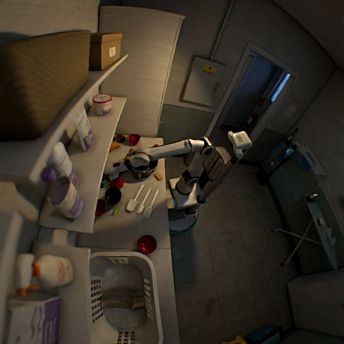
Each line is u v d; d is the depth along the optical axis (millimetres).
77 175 542
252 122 3262
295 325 1026
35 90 152
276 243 2003
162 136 2253
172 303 652
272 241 2016
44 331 153
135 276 709
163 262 802
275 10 758
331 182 1438
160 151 754
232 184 2591
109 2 571
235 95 2976
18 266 150
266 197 2606
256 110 3184
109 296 576
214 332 1075
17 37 162
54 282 229
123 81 963
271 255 1851
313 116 1716
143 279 694
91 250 733
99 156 646
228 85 1603
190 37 1119
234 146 701
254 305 1330
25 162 170
